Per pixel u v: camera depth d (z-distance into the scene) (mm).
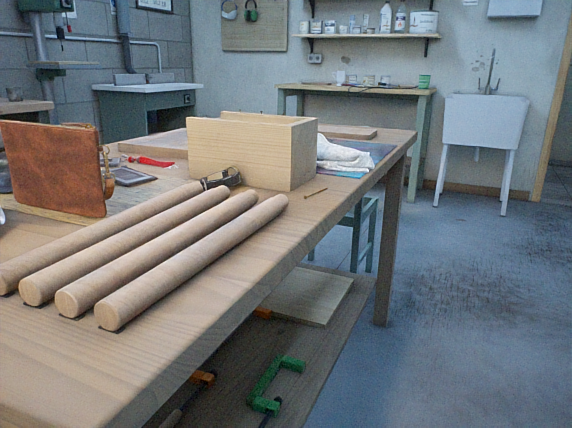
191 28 4549
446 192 3944
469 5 3511
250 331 1524
